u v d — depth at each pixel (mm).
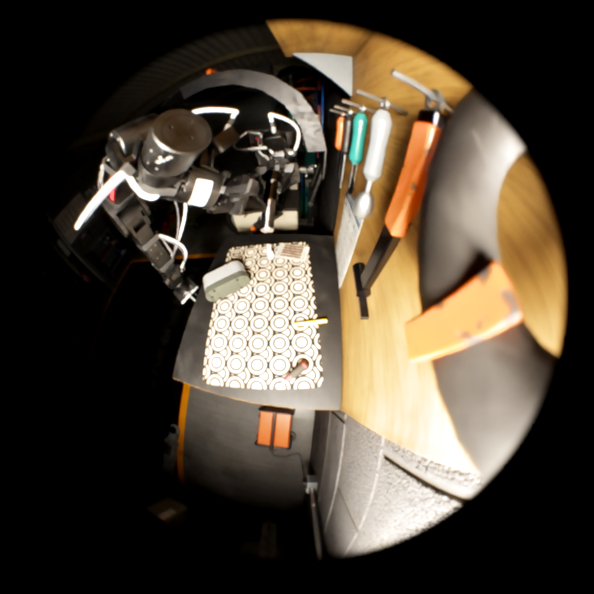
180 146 73
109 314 1502
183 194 143
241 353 424
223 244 692
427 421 73
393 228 114
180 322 1444
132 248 2414
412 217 98
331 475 273
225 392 364
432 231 51
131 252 2329
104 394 818
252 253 638
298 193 1122
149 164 74
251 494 544
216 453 770
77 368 842
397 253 168
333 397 352
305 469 717
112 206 165
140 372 1104
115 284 1853
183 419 913
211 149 141
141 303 1594
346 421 328
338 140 294
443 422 56
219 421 945
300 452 812
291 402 351
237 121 1970
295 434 894
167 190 118
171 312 1511
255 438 881
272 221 287
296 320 474
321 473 380
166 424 850
